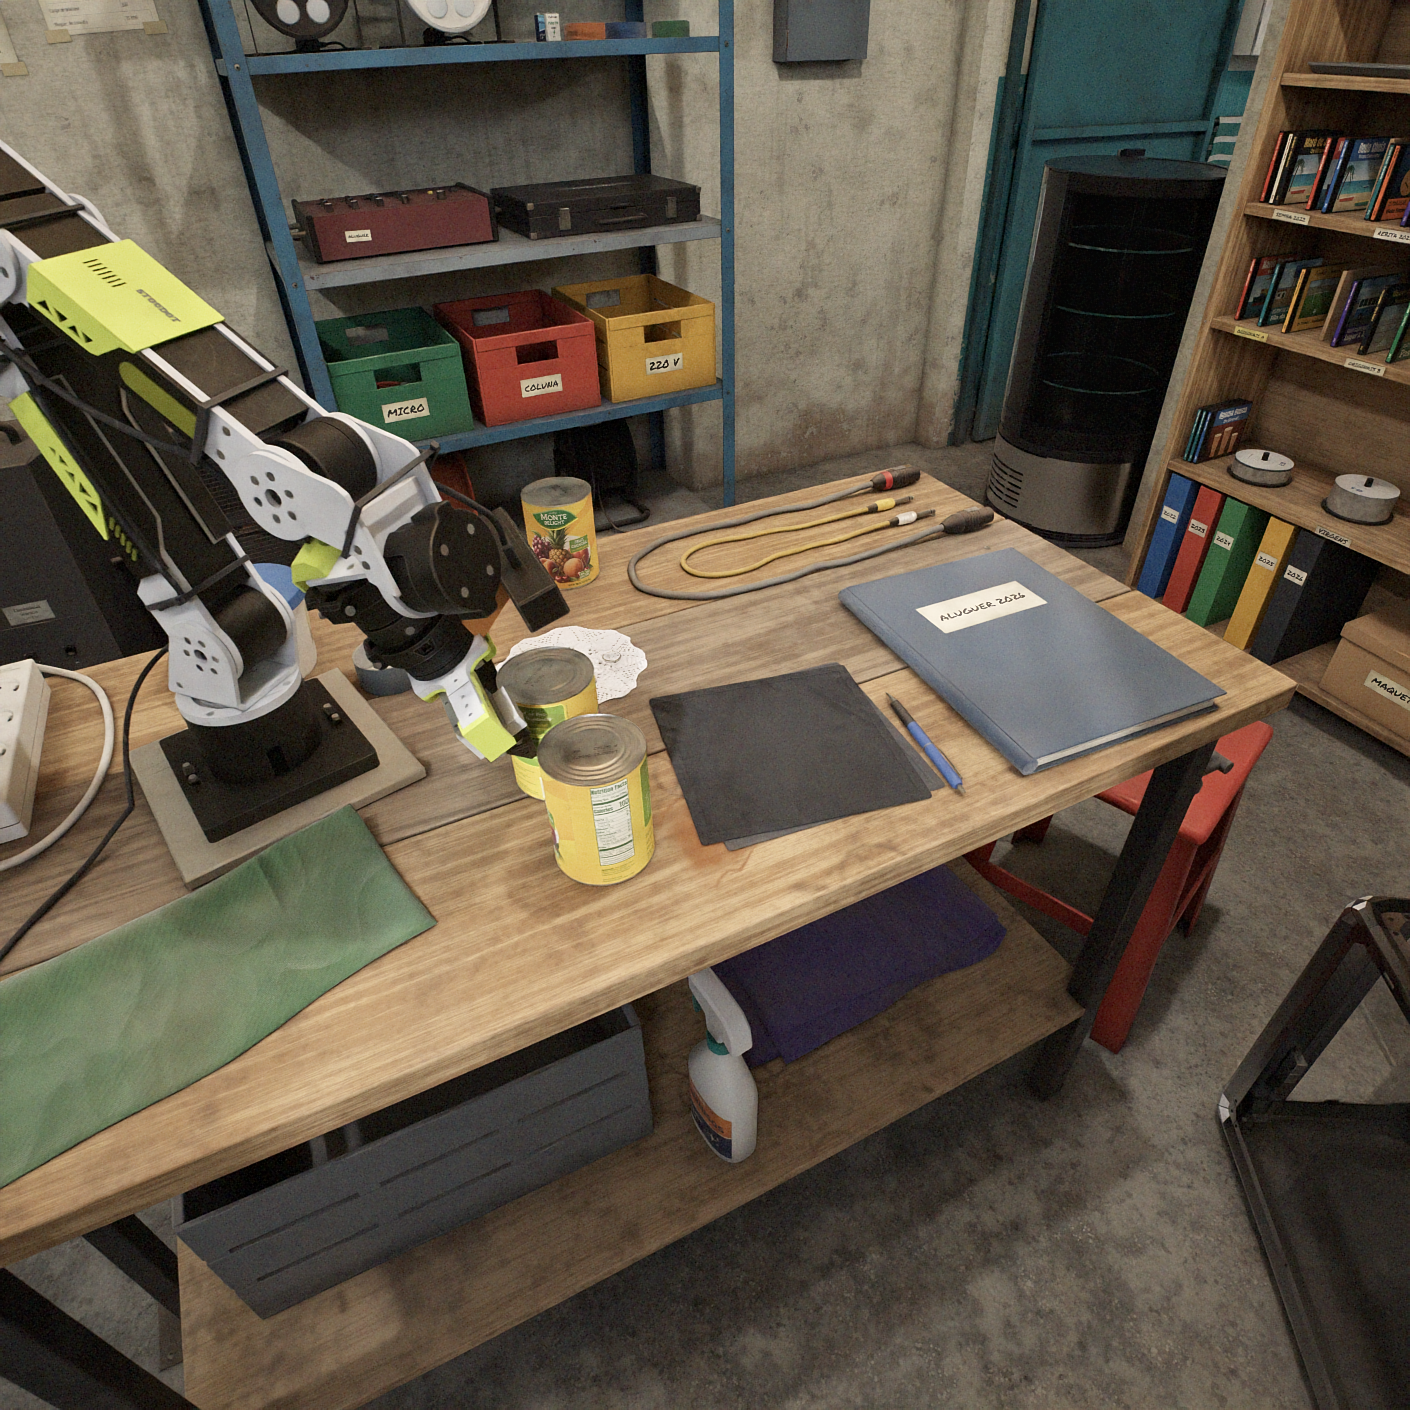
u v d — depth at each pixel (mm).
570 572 971
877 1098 1043
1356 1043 1334
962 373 3107
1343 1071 1299
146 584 615
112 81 1774
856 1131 1012
